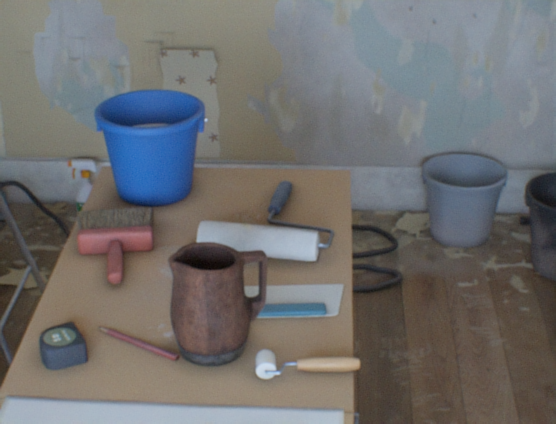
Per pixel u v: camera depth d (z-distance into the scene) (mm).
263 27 3671
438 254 3639
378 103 3767
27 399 1707
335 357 1764
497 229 3791
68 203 3993
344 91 3756
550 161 3822
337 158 3869
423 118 3781
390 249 3646
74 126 3874
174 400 1707
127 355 1819
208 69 3741
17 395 1717
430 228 3748
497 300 3374
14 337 3207
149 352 1827
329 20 3646
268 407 1689
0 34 3734
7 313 3021
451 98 3742
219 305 1736
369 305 3360
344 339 1858
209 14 3661
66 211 3906
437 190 3596
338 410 1680
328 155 3866
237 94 3784
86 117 3856
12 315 3317
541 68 3672
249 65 3734
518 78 3694
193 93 3791
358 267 3548
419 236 3751
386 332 3223
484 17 3606
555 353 3106
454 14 3609
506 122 3768
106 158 3923
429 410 2880
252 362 1800
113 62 3759
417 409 2885
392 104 3766
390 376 3024
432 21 3625
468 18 3612
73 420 1660
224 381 1752
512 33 3624
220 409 1686
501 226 3815
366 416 2863
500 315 3296
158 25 3689
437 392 2951
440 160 3758
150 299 1979
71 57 3759
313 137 3839
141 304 1964
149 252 2136
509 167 3843
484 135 3795
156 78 3775
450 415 2858
